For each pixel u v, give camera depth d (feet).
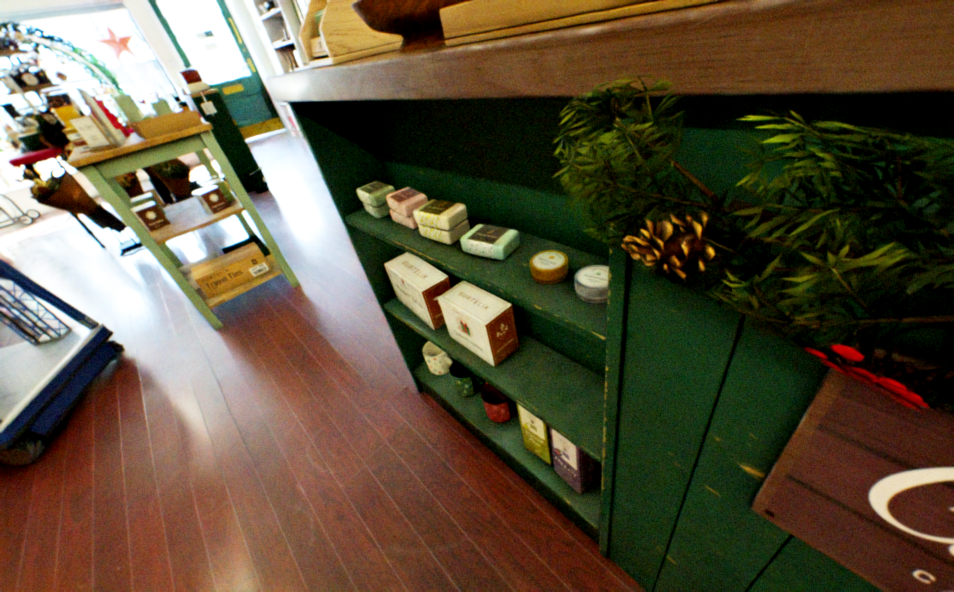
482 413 3.218
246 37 18.611
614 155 0.638
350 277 6.257
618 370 1.359
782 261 0.793
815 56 0.541
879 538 0.930
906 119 0.566
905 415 0.743
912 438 0.756
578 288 1.487
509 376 2.354
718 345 1.017
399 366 4.360
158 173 8.814
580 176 0.757
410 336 3.601
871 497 0.887
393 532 2.907
